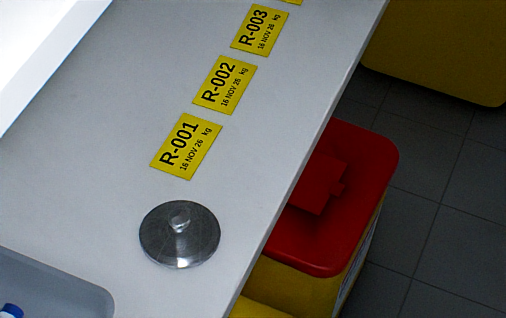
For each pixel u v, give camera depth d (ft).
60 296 2.351
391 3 6.381
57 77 2.880
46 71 1.029
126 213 2.555
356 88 6.948
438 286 5.854
